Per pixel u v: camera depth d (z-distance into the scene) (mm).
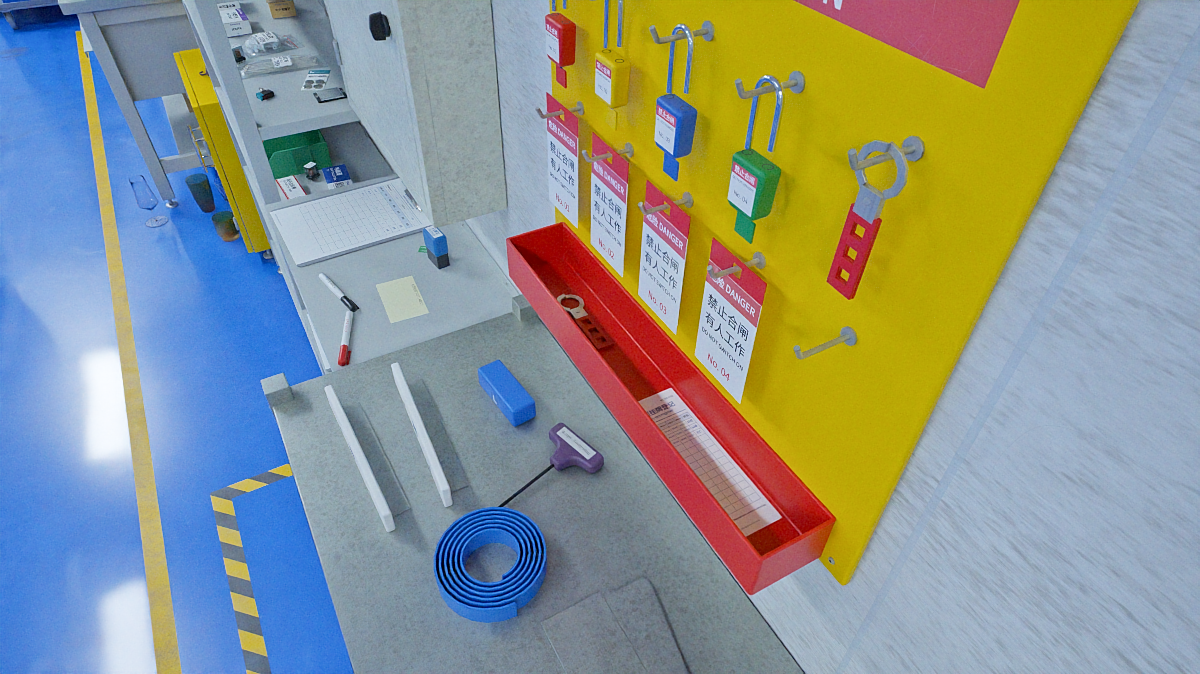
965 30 407
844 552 672
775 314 646
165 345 2555
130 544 1991
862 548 651
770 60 550
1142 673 457
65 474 2155
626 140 781
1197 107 337
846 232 497
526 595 877
